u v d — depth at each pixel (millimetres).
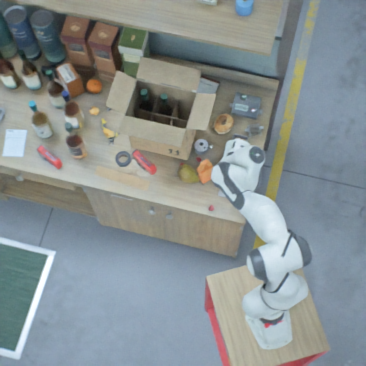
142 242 3668
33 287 3585
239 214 2896
